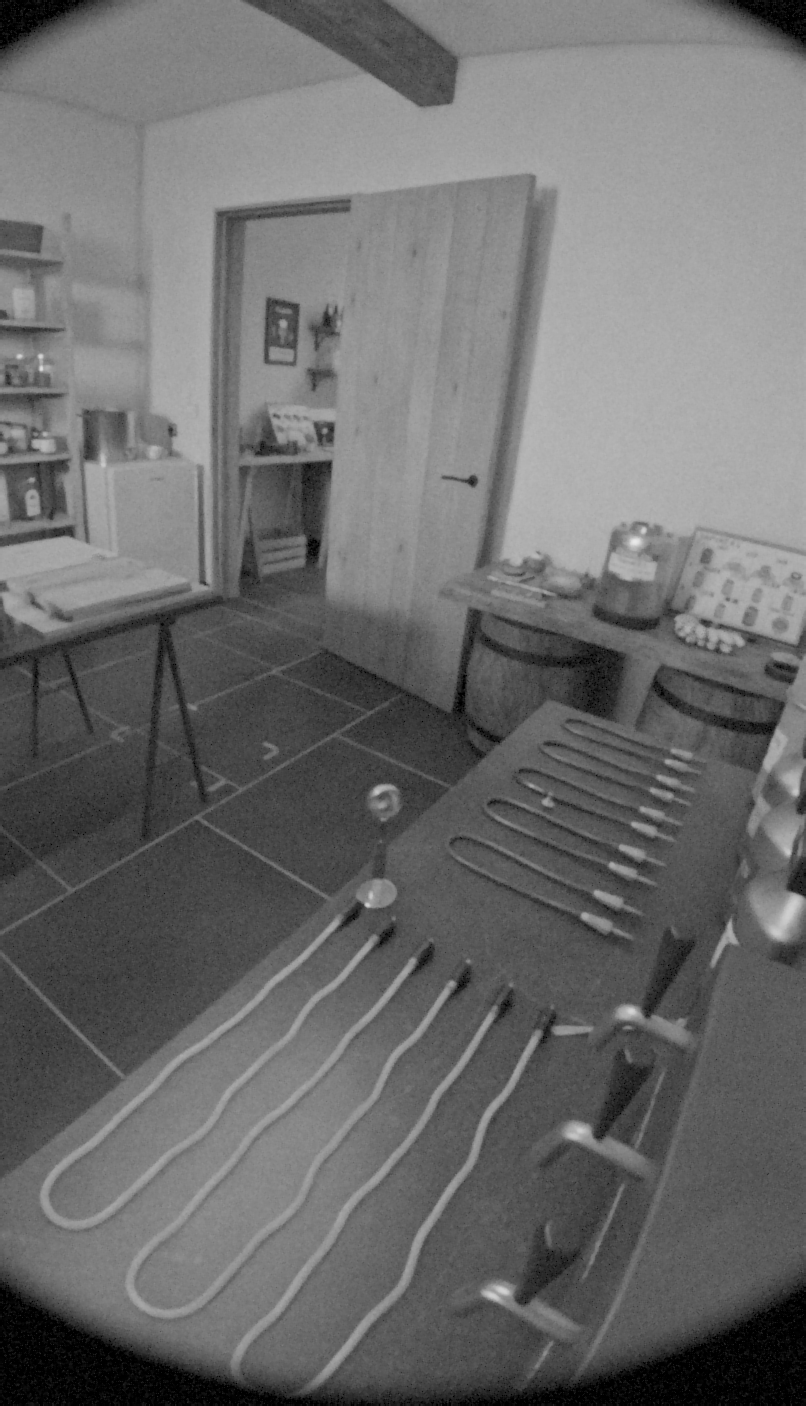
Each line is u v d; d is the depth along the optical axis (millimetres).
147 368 3634
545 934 749
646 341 2205
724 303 2031
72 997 1427
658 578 1992
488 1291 287
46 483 3377
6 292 2888
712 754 2005
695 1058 380
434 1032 617
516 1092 565
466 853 868
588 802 1008
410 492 2758
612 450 2389
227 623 3646
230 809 2143
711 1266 263
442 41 2071
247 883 1844
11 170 2671
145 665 3053
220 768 2351
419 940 723
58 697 2687
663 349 2183
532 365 2454
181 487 3491
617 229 2133
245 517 4051
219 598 1828
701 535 2247
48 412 3290
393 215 2459
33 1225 406
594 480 2460
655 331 2178
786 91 1696
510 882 825
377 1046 596
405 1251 433
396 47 1932
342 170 2614
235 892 1807
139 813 2070
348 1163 492
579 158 2117
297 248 4334
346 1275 413
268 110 2705
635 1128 524
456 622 2756
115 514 3199
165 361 3537
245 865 1910
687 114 1885
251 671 3114
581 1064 596
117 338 3476
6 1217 406
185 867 1873
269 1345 360
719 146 1872
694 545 2252
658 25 1711
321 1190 470
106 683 2848
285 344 4535
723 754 1996
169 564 3587
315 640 3554
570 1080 580
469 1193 478
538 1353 341
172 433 3674
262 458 3967
